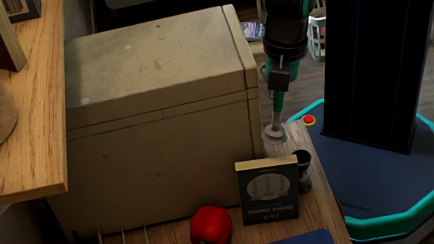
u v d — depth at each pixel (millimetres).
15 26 820
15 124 689
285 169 1088
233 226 1211
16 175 636
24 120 692
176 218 1225
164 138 1051
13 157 654
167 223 1235
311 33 2476
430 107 2357
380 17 1584
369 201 1801
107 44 1058
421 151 1903
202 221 1146
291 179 1111
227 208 1243
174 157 1092
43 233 1245
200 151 1094
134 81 984
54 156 648
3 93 658
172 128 1038
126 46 1048
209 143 1083
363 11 1593
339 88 1832
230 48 1011
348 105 1868
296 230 1187
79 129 997
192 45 1028
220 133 1070
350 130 1943
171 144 1066
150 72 994
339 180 1867
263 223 1208
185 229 1220
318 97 2466
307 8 873
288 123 1380
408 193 1803
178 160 1100
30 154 654
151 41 1049
